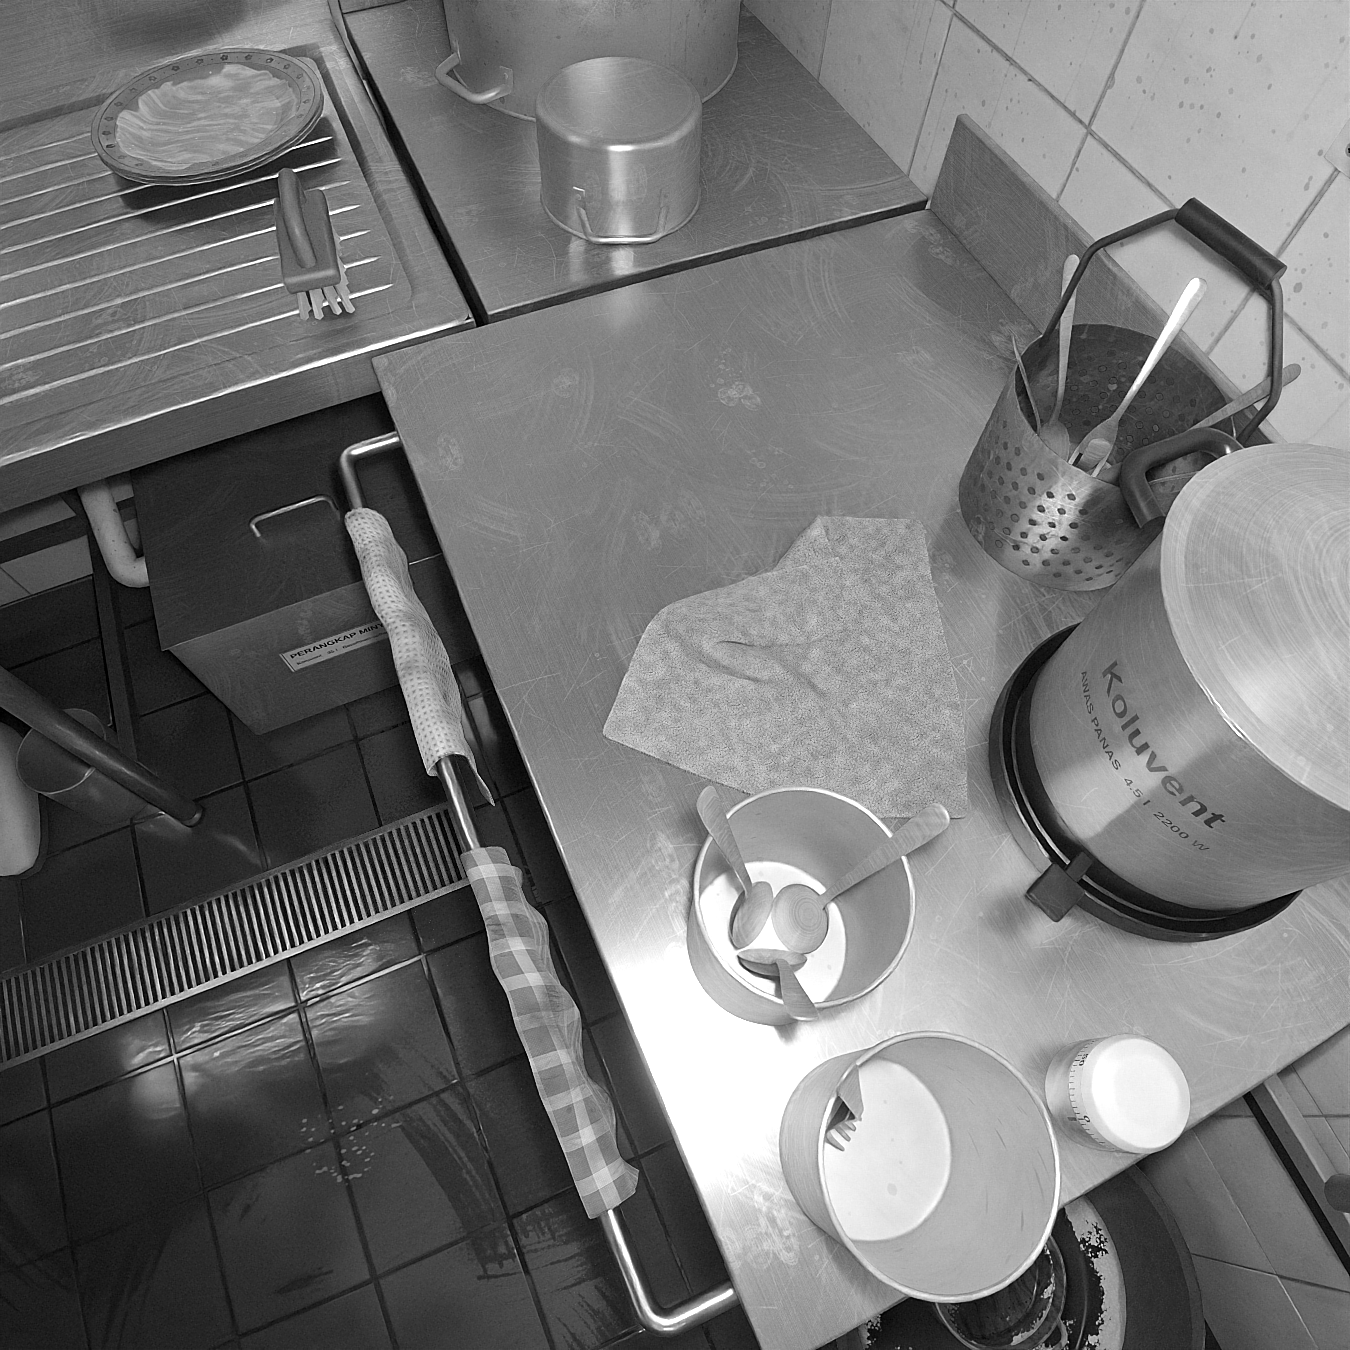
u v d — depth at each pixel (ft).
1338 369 1.834
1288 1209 2.943
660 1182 3.962
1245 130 1.813
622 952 1.746
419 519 4.233
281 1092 4.075
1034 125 2.361
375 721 4.962
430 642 2.409
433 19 3.328
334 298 2.567
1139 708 1.423
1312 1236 2.861
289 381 2.462
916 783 1.910
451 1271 3.771
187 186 2.851
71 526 4.726
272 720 4.779
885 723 1.975
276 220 2.530
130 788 4.075
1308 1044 1.692
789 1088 1.640
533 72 2.847
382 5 3.372
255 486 4.299
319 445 4.428
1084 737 1.600
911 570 2.166
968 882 1.830
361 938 4.417
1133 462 1.534
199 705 4.975
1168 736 1.372
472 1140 4.018
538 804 4.773
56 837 4.591
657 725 1.955
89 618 5.211
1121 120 2.096
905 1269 1.286
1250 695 1.221
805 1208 1.445
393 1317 3.678
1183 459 2.095
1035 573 2.132
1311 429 1.942
